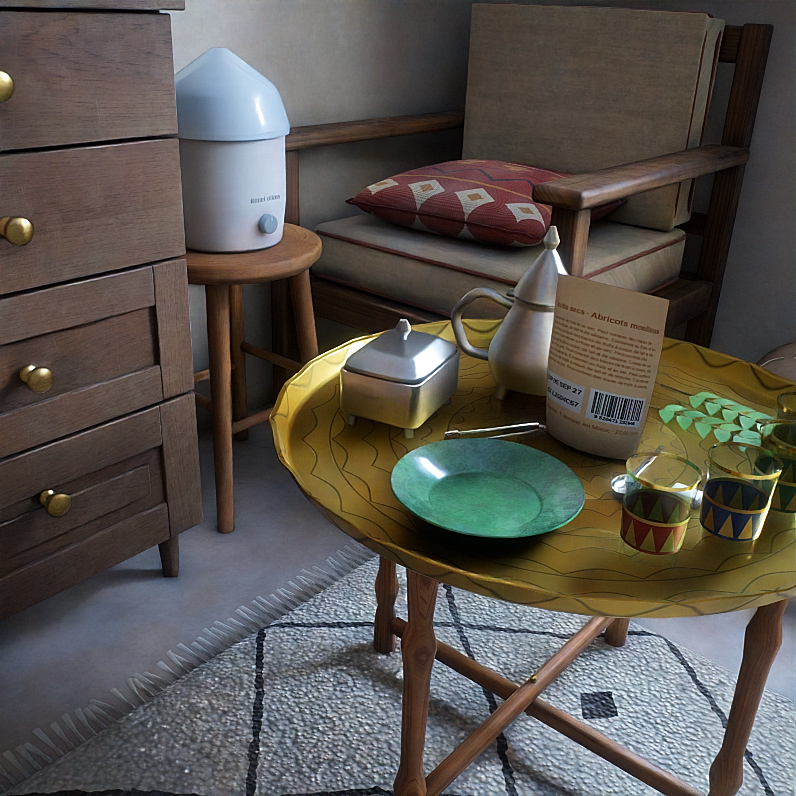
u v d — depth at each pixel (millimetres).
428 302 1547
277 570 1366
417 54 1946
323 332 1983
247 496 1562
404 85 1944
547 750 1048
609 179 1308
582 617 1280
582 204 1219
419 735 823
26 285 970
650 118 1673
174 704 1090
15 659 1165
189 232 1333
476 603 1300
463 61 2077
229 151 1272
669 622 1289
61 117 943
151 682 1133
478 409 956
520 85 1830
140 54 992
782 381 1004
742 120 1662
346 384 881
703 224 1778
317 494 781
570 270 1293
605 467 848
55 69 923
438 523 710
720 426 927
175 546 1313
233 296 1585
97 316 1051
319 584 1332
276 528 1473
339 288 1654
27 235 919
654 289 1705
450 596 1311
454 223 1551
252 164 1295
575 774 1017
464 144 1963
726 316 1904
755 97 1651
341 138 1682
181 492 1242
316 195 1837
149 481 1194
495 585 642
